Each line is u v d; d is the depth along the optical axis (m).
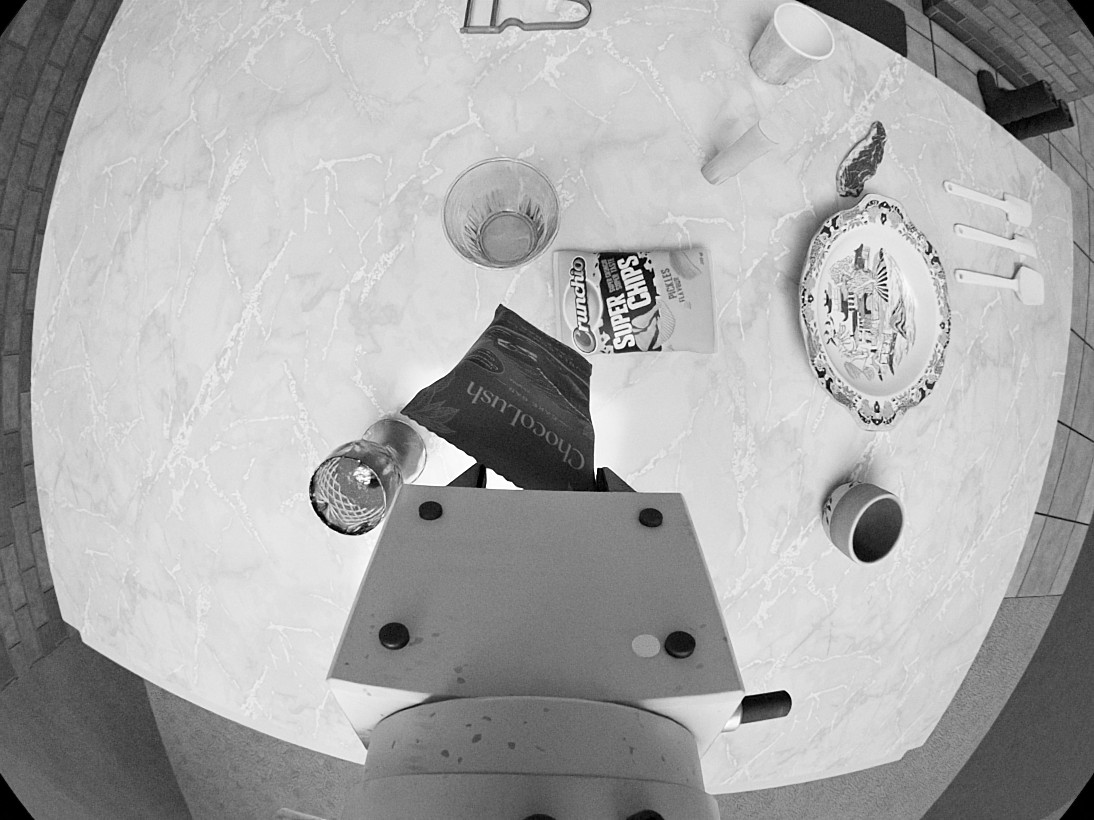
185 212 0.464
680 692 0.078
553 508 0.126
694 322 0.467
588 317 0.473
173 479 0.511
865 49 0.457
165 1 0.403
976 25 1.014
